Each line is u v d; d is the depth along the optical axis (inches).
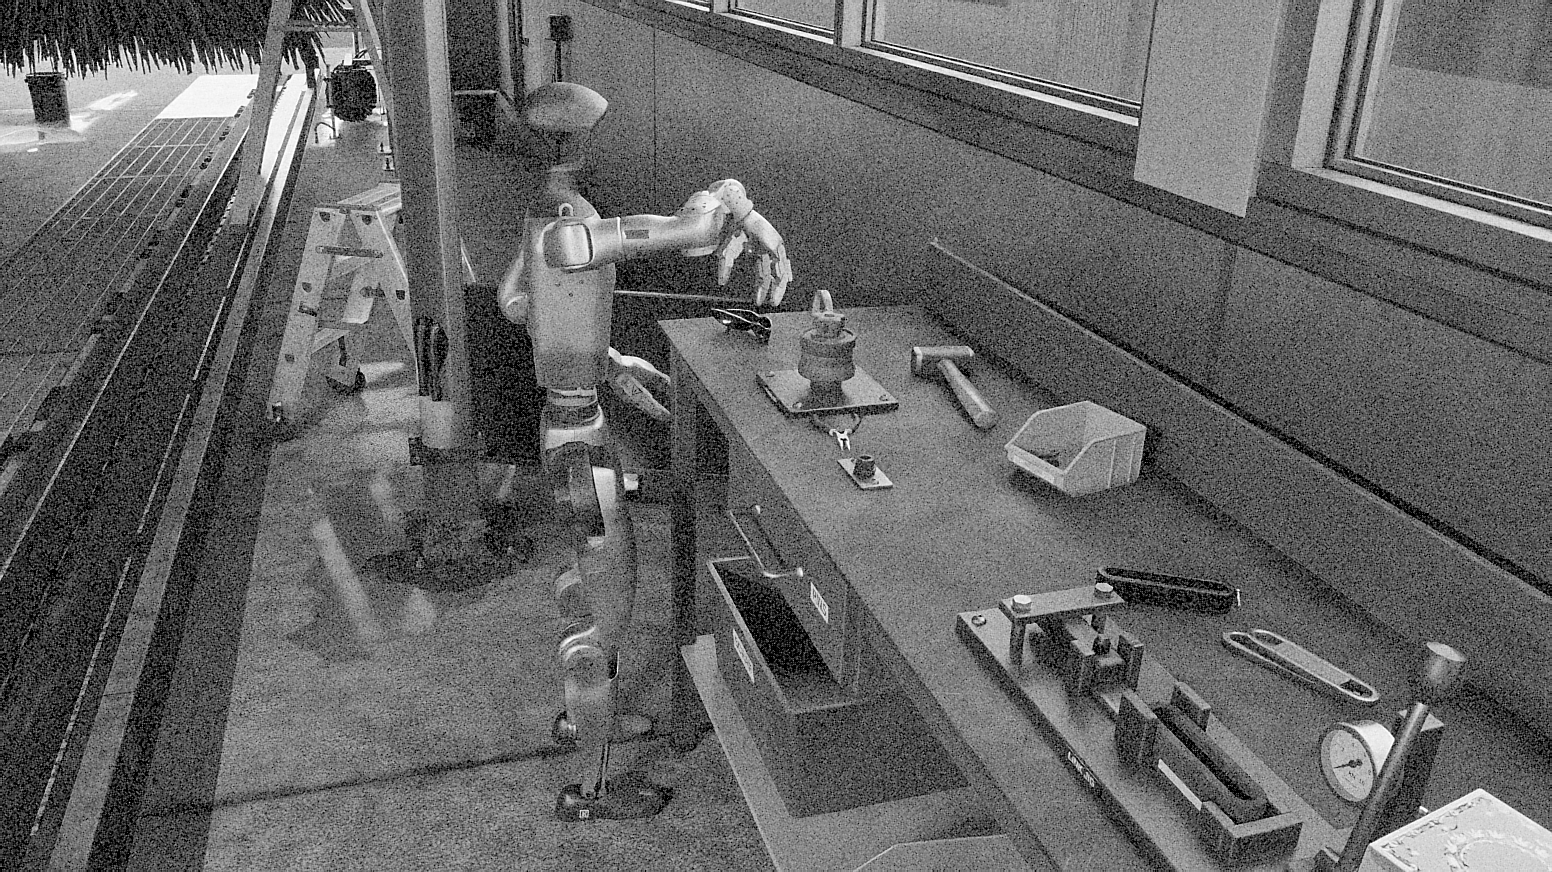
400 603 116.84
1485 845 24.98
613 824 88.89
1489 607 44.43
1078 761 40.04
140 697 95.14
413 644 110.28
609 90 238.18
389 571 121.19
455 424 119.17
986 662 46.21
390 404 164.74
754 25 144.57
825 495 59.53
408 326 143.78
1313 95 59.68
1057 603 45.91
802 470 62.20
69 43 320.46
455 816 89.14
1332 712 43.67
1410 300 54.10
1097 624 46.91
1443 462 53.24
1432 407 53.56
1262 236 63.14
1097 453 59.71
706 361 77.39
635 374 91.10
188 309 198.28
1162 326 72.43
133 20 316.30
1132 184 73.86
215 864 83.64
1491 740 42.25
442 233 111.82
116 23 319.95
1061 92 85.04
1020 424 68.88
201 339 184.34
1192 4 66.29
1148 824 37.07
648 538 130.76
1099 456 59.87
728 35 154.13
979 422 67.89
